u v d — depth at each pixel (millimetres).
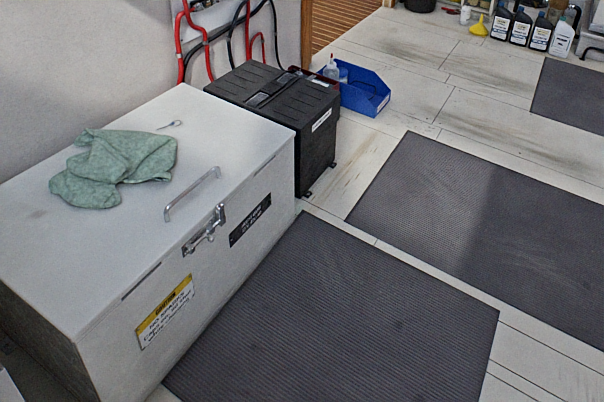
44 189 904
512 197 1454
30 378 899
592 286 1189
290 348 987
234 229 1004
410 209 1371
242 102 1315
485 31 2581
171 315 877
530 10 2809
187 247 857
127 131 1032
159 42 1233
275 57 1787
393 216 1341
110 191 895
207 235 889
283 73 1472
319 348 992
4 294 789
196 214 881
